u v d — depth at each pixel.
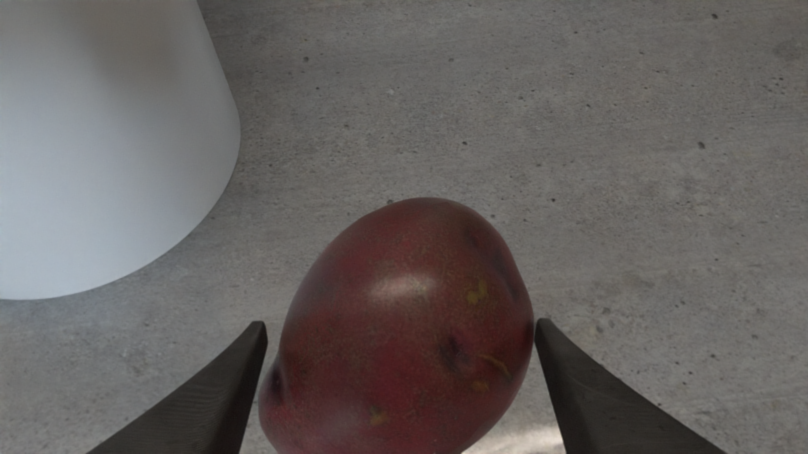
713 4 0.538
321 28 0.531
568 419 0.125
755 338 0.366
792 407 0.343
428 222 0.139
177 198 0.378
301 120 0.471
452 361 0.129
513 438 0.336
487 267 0.139
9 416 0.349
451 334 0.128
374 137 0.460
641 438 0.110
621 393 0.123
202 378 0.127
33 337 0.375
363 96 0.485
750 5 0.536
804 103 0.471
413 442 0.132
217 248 0.408
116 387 0.356
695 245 0.402
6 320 0.382
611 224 0.413
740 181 0.431
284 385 0.139
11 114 0.256
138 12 0.288
